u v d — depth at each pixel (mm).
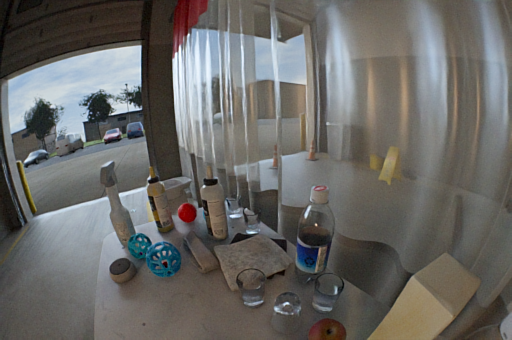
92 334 595
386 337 141
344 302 308
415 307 114
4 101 908
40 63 1212
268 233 567
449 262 125
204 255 423
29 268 818
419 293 114
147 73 2398
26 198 1723
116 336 209
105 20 1593
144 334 233
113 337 204
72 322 600
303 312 301
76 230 1639
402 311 129
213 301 333
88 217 1973
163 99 2693
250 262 417
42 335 366
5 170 1120
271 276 396
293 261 445
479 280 84
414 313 113
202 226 611
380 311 264
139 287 343
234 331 268
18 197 1392
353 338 227
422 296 110
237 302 333
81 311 715
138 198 2613
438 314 86
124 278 343
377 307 275
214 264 410
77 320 635
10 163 1231
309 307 311
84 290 896
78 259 1194
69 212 2058
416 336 100
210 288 367
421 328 98
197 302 328
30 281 696
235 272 390
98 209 2219
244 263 414
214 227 516
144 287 346
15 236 1139
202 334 257
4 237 1000
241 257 434
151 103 2599
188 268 424
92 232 1655
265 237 521
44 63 1290
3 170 1070
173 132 2951
